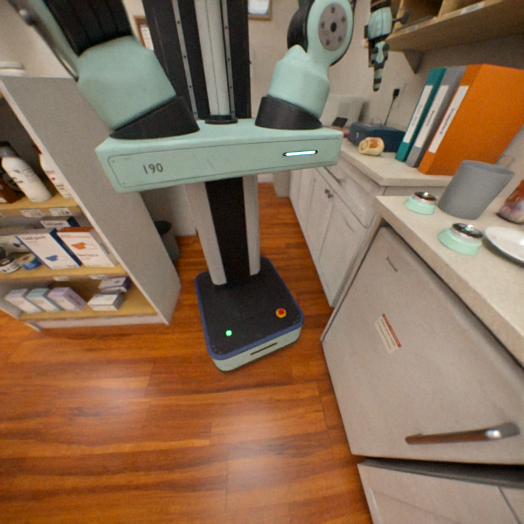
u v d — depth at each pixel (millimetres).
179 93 484
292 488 657
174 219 1669
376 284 532
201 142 333
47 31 228
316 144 427
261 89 2102
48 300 924
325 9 325
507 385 237
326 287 1199
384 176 603
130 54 280
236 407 842
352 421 695
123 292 1106
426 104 612
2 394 815
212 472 682
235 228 835
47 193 587
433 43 738
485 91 479
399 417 447
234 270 1003
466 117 522
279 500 634
